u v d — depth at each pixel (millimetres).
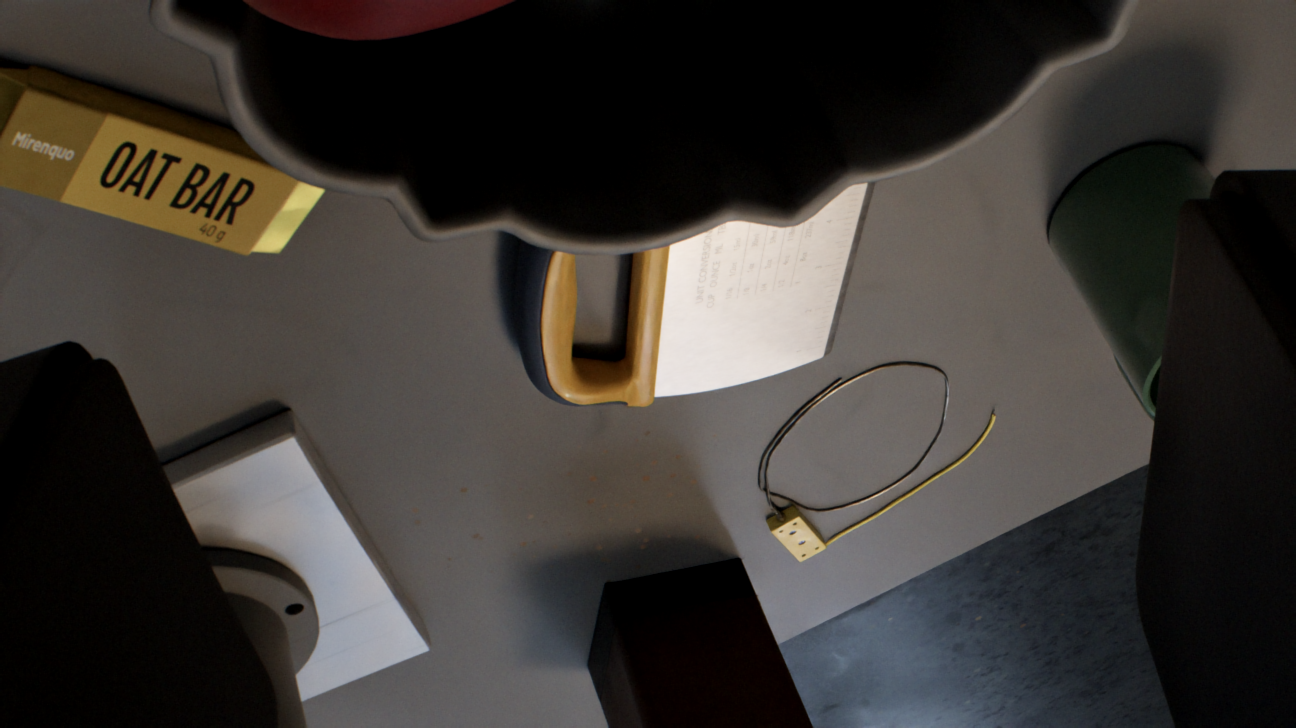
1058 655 3255
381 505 526
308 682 589
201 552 68
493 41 319
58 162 290
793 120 346
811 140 343
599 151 334
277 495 468
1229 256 56
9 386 52
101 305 360
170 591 63
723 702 648
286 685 496
